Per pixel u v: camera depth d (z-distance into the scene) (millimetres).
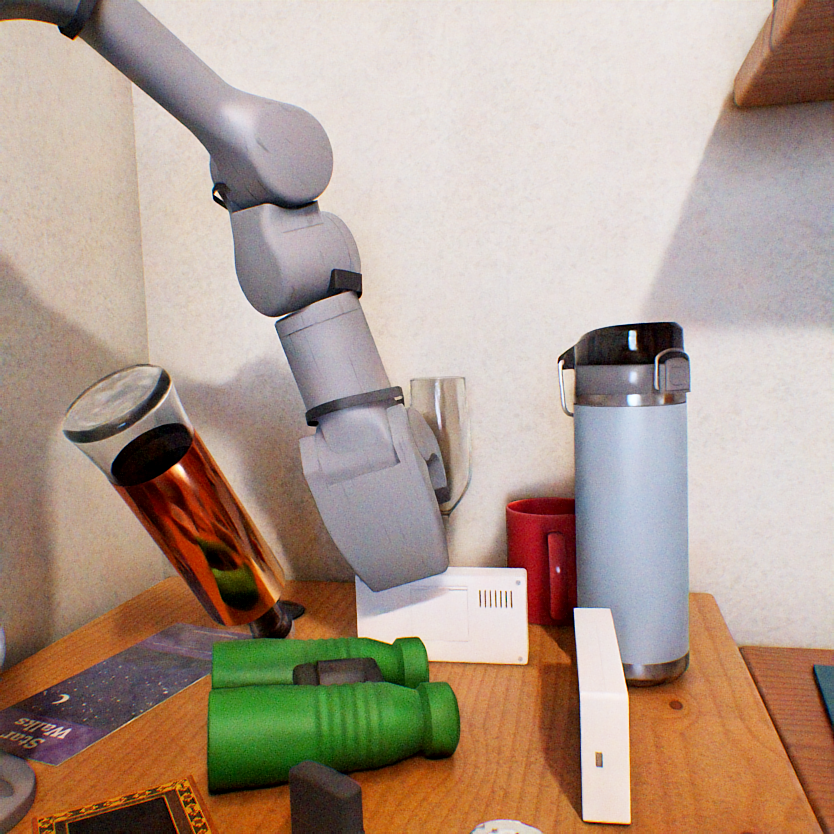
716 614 711
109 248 833
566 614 666
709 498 782
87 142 800
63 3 453
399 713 466
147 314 900
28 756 505
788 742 586
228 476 895
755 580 779
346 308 569
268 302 566
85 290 792
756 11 735
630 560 557
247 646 534
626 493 554
